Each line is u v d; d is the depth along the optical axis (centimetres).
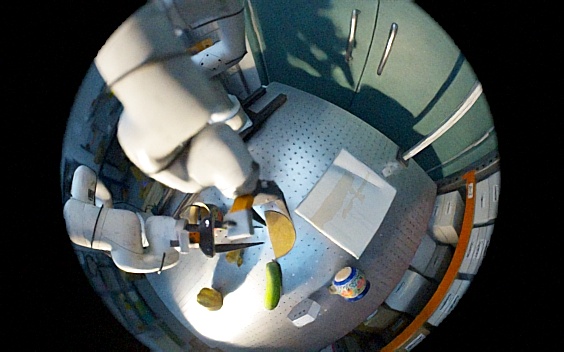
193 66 7.0
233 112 35.9
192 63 6.9
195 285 30.3
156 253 15.3
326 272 28.8
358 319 19.7
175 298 27.6
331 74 51.5
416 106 30.7
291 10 25.7
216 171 15.5
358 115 62.5
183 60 5.8
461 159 18.4
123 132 5.6
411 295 18.9
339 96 60.9
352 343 19.3
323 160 39.1
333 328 20.1
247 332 22.3
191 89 7.6
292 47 48.2
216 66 20.8
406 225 28.3
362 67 37.0
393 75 29.3
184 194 42.0
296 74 65.7
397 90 33.3
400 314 17.4
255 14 32.7
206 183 16.2
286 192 37.6
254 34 46.4
